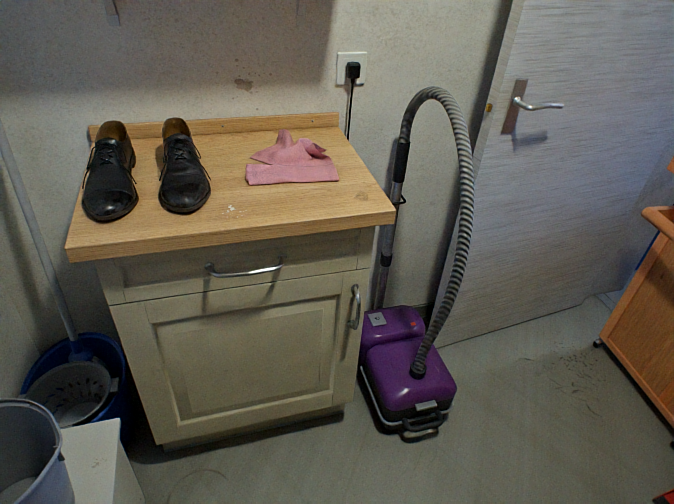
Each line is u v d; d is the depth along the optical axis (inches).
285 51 47.61
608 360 74.69
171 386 48.16
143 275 38.54
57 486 33.96
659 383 65.61
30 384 54.17
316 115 52.02
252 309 44.73
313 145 45.65
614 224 72.44
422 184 63.09
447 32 51.18
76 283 57.34
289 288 44.00
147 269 38.42
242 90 48.78
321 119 52.48
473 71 54.94
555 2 44.62
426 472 58.50
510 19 45.25
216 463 57.85
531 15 44.46
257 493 55.30
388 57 51.02
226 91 48.38
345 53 49.12
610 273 84.06
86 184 38.02
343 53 49.06
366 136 56.21
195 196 38.01
